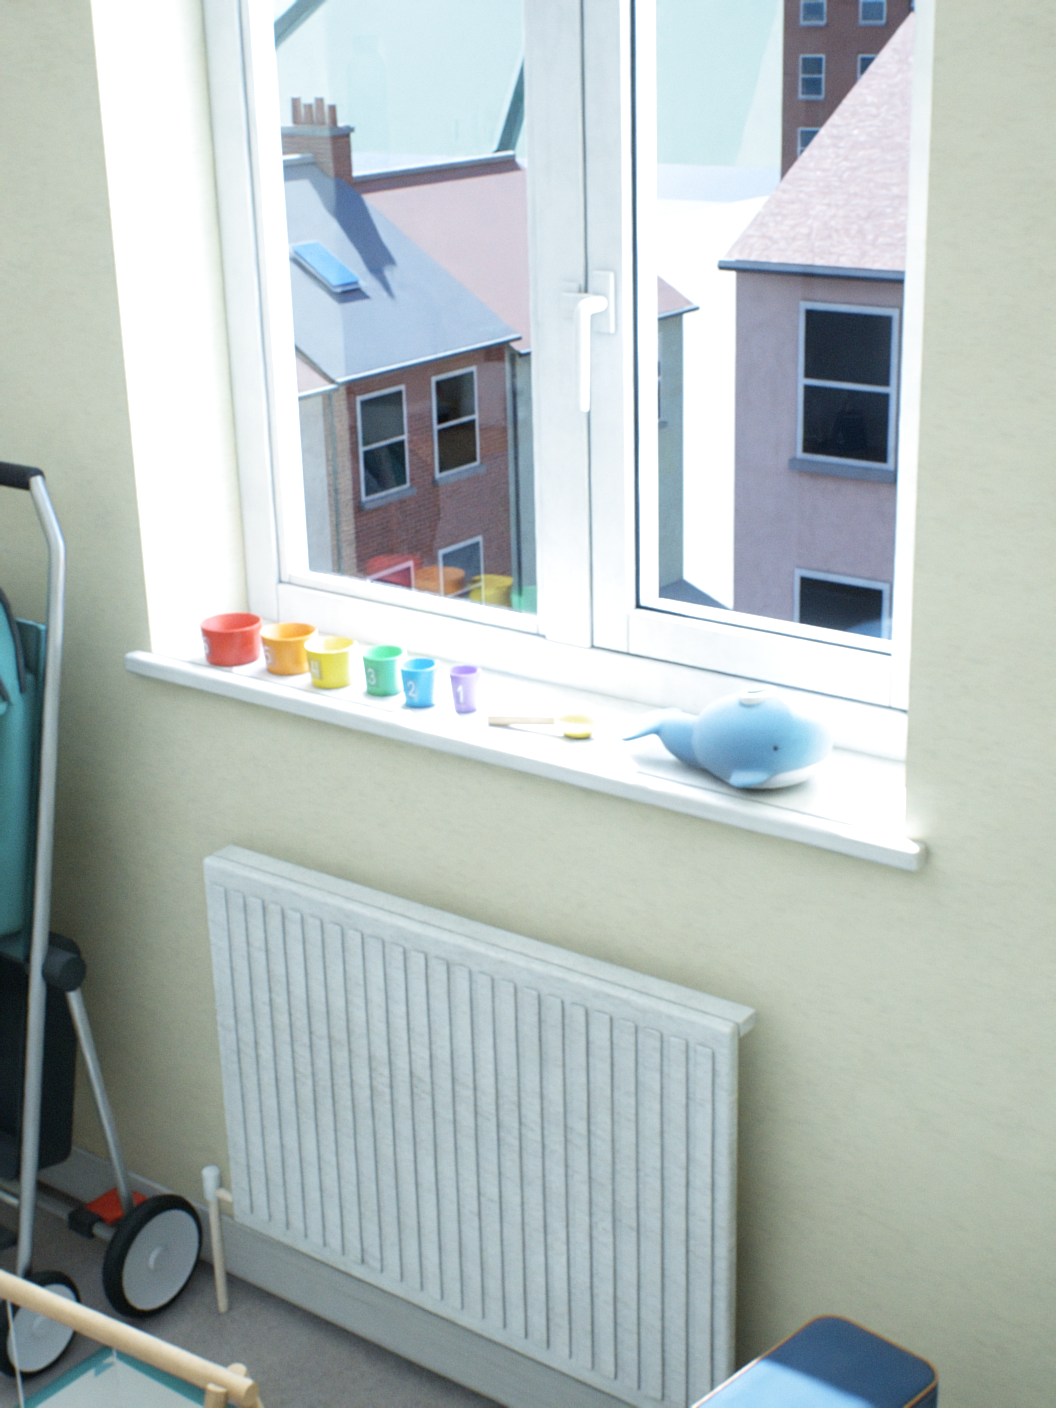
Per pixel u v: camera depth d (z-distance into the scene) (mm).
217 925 2635
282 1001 2599
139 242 2548
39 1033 2692
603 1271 2383
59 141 2524
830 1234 2273
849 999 2163
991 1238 2140
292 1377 2755
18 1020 2898
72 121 2499
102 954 2959
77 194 2531
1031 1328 2142
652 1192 2297
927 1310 2220
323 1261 2711
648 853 2275
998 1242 2136
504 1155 2435
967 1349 2202
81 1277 2981
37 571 2795
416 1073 2489
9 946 2698
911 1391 1927
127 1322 2878
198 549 2728
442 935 2396
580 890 2353
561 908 2379
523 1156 2415
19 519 2787
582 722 2330
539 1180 2404
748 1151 2311
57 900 2989
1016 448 1868
